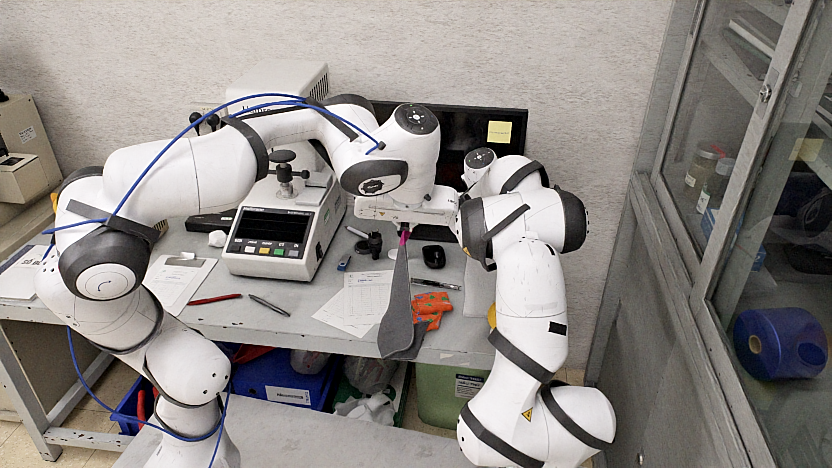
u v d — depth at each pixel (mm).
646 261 1457
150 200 767
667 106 1427
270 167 1713
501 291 884
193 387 975
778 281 1145
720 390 902
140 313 916
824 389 916
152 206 774
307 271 1458
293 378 1855
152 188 761
